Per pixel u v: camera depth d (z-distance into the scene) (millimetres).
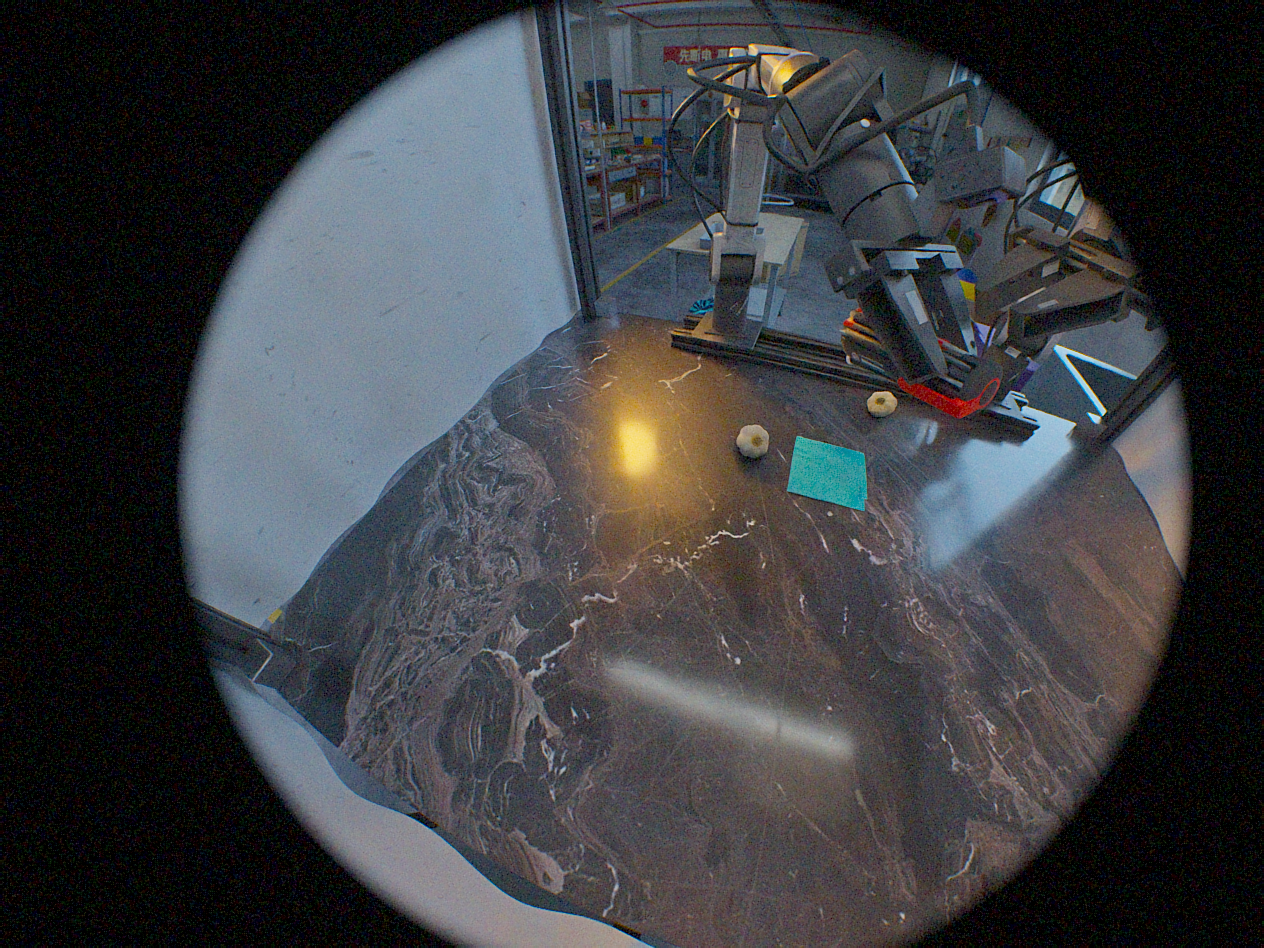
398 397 454
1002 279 224
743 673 334
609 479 487
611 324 779
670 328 769
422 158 362
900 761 280
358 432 416
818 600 383
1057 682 313
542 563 404
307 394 336
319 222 283
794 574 403
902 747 288
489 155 443
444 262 456
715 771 281
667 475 494
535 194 562
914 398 618
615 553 416
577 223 647
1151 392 481
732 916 211
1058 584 389
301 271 291
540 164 546
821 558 416
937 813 250
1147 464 488
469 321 539
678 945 198
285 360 303
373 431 438
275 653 286
